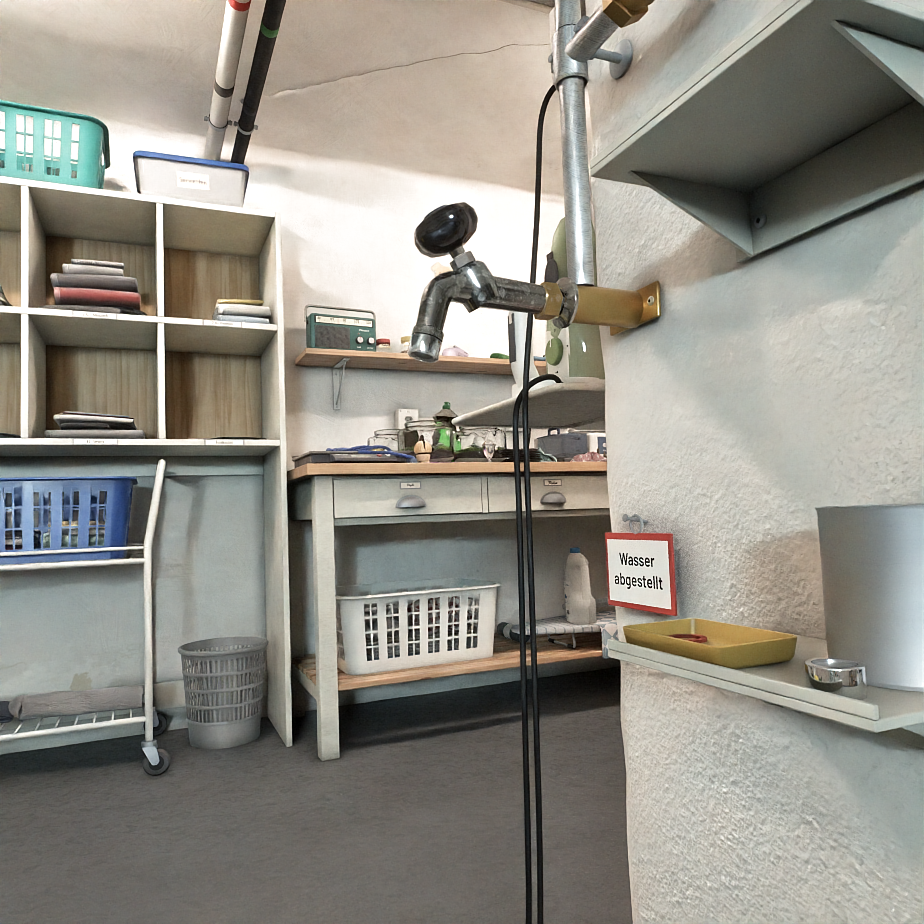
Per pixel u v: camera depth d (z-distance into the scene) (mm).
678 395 584
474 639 2658
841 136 431
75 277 2135
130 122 2570
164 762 2054
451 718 2512
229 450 2424
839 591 353
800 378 471
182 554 2560
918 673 325
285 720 2277
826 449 458
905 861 412
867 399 431
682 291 577
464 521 2997
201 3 1995
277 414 2370
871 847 431
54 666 2382
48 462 2396
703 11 546
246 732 2316
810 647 431
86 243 2504
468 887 1373
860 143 425
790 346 479
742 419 521
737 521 525
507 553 3064
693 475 567
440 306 543
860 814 438
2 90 2357
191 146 2680
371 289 2917
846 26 329
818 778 466
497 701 2715
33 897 1400
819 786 465
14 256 2415
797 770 481
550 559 3142
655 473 608
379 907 1315
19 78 2296
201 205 2287
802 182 463
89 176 2208
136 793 1921
